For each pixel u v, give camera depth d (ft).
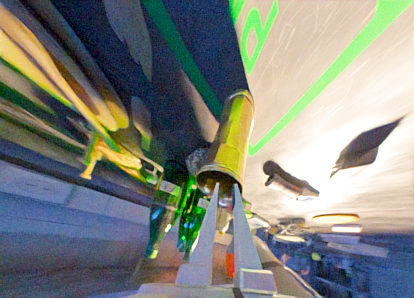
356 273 5.310
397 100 0.457
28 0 0.496
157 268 1.897
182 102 0.544
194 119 0.588
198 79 0.468
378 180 0.734
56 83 0.644
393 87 0.434
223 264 2.854
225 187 0.613
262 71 0.416
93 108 0.660
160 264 2.015
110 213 1.529
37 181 1.296
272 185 0.775
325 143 0.564
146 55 0.463
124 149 0.977
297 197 0.872
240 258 0.206
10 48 0.599
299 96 0.446
